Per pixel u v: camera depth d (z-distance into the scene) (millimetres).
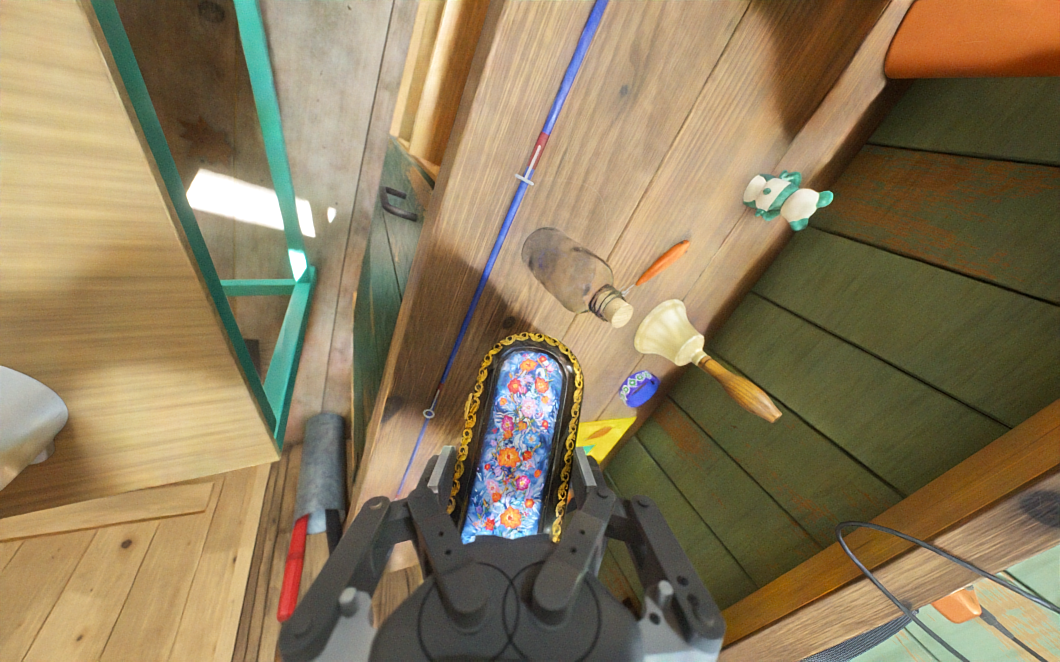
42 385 278
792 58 232
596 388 402
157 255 267
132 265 262
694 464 481
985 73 239
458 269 215
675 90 205
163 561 850
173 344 313
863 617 207
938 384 291
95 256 248
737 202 307
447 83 458
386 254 507
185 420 365
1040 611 231
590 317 310
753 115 249
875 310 334
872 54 268
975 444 269
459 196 186
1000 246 269
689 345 330
